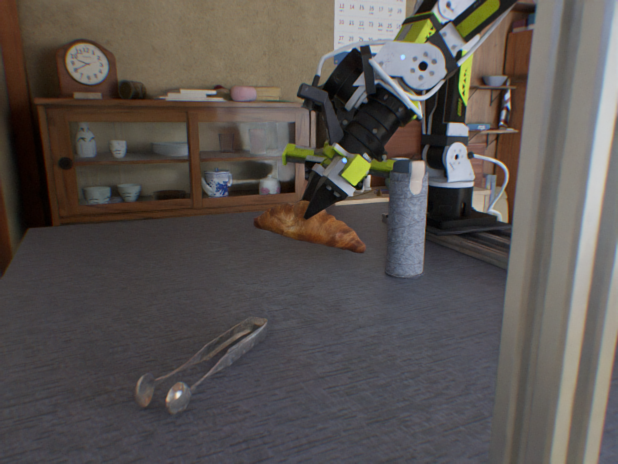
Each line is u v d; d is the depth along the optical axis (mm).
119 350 525
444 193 992
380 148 663
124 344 538
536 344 131
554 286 118
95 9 1797
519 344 131
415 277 752
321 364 497
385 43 626
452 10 894
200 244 942
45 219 1831
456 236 930
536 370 126
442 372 484
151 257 857
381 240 979
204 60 1982
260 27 2041
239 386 457
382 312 627
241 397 439
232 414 415
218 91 1937
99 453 368
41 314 617
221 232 1037
